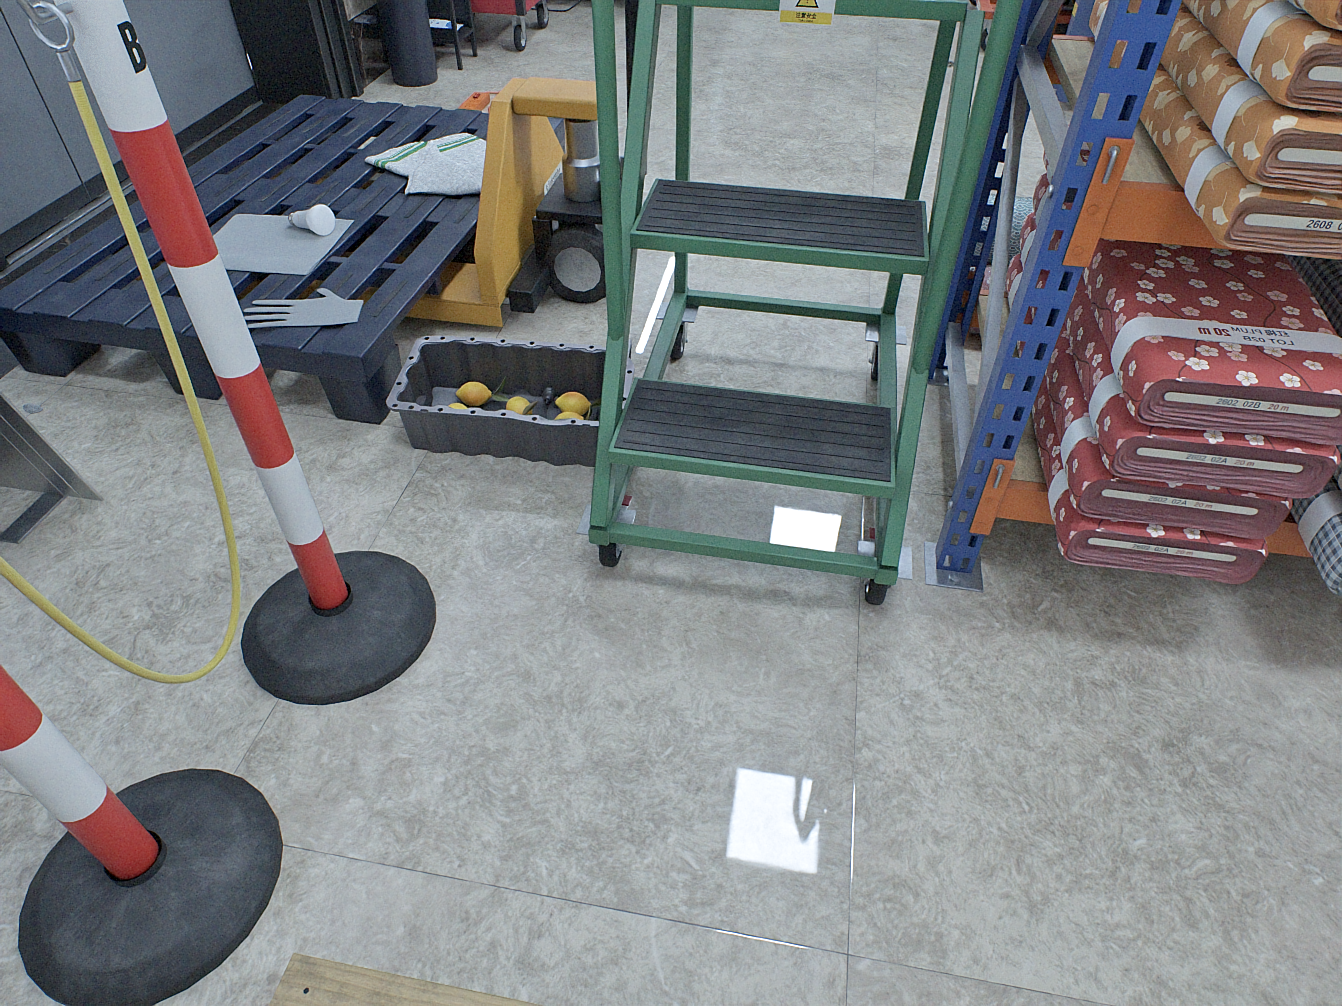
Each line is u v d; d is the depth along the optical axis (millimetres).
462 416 1509
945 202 1125
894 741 1175
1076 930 998
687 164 1582
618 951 978
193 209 850
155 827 1020
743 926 999
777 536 1455
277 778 1129
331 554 1202
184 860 993
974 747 1169
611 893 1025
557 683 1239
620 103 2941
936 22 3672
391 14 2882
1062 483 1172
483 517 1483
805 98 2990
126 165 808
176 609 1332
